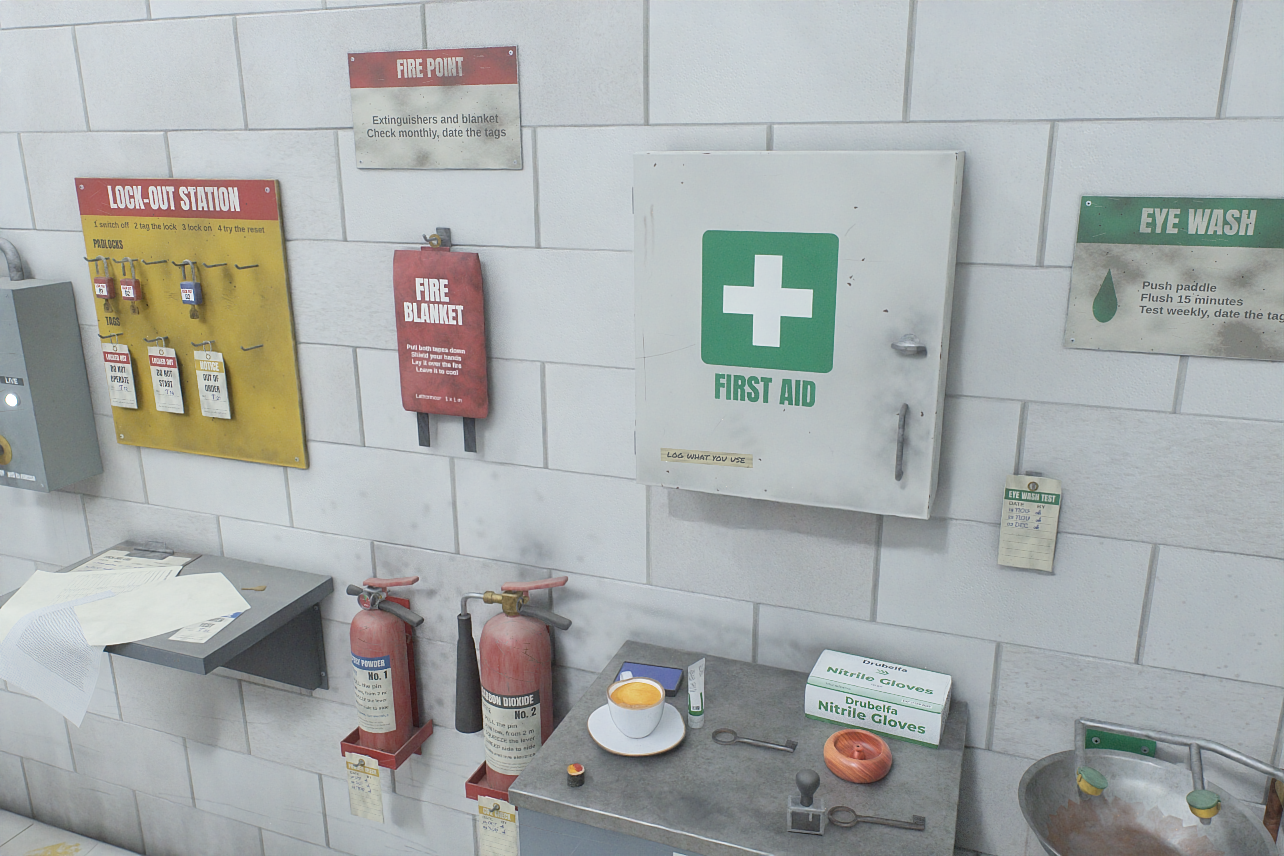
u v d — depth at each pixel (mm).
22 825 2653
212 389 1984
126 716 2413
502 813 1798
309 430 1964
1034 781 1382
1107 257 1363
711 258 1415
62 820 2627
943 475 1529
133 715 2402
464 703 1849
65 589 1978
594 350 1691
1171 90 1288
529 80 1603
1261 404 1347
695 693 1523
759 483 1481
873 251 1331
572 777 1396
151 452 2142
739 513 1673
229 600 1932
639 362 1500
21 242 2116
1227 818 1321
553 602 1861
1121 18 1287
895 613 1617
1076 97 1329
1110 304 1377
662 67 1519
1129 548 1458
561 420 1751
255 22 1761
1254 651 1433
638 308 1477
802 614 1680
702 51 1491
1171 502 1421
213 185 1874
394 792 2152
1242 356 1335
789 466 1456
